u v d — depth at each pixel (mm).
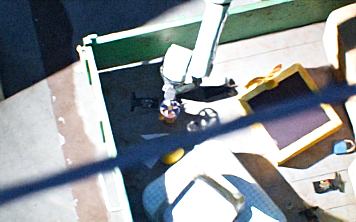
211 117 3721
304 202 3635
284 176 3661
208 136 515
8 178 4218
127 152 510
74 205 4189
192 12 4441
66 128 4283
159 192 3506
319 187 3637
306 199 3638
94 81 3469
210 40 3291
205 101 3738
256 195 3503
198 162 3534
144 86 3751
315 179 3659
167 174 3531
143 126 3707
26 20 4420
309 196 3641
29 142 4263
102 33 4408
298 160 3679
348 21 3557
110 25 4419
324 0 3637
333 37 3634
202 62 3332
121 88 3748
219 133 516
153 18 4431
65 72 4354
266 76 3701
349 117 3699
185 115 3721
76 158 4246
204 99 3739
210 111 3727
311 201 3636
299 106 521
